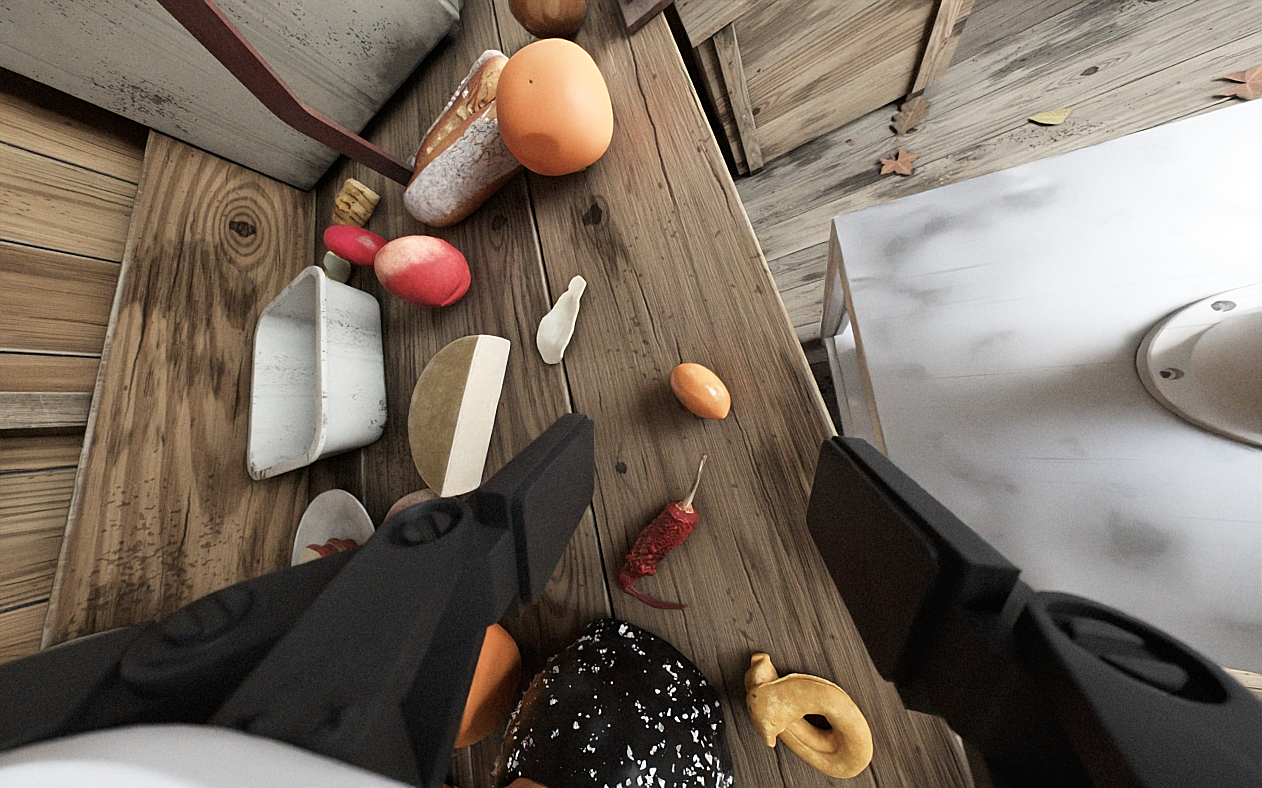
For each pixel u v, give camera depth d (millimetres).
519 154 200
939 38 709
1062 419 230
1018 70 775
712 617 156
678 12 652
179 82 339
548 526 62
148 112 361
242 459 353
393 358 335
